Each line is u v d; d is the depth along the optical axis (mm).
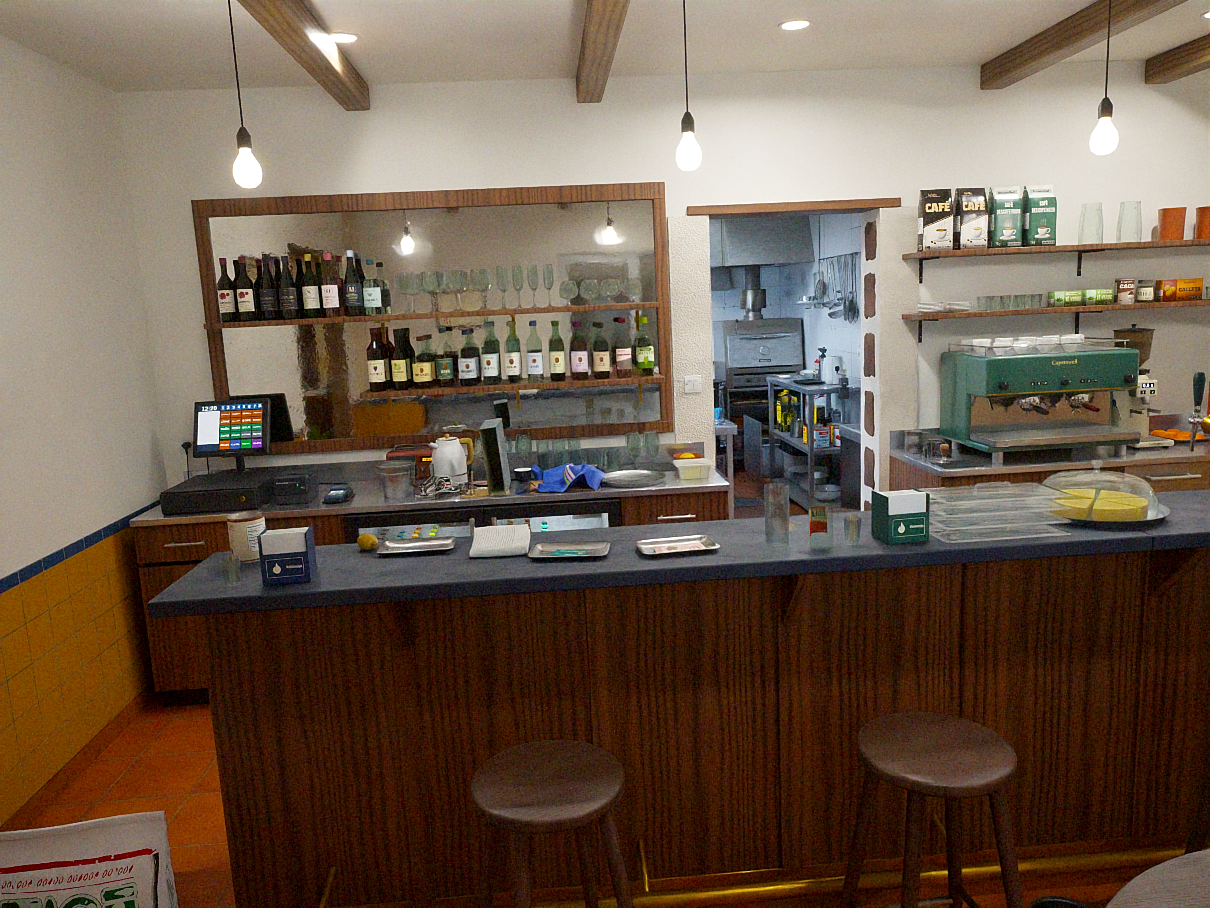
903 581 2330
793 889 2241
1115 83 4361
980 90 4321
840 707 2375
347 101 3935
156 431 4262
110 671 3692
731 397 8926
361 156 4167
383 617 2101
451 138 4183
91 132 3800
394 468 3894
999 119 4349
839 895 2459
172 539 3792
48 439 3339
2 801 2941
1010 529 2235
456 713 2301
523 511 3836
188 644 3870
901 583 2331
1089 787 2467
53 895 1910
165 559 3804
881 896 2469
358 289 4138
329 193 4183
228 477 4102
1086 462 4009
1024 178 4404
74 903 1916
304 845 2330
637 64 3997
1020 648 2385
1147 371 4258
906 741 1920
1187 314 4576
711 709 2350
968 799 2433
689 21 3418
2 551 3023
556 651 2293
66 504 3437
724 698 2347
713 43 3726
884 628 2348
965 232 4263
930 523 2329
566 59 3862
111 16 3061
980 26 3666
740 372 8539
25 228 3269
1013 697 2407
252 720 2265
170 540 3792
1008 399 4224
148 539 3785
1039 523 2153
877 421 4561
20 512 3137
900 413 4539
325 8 3083
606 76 3718
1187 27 3825
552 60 3867
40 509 3261
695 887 2424
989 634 2372
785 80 4248
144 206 4134
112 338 3880
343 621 2241
